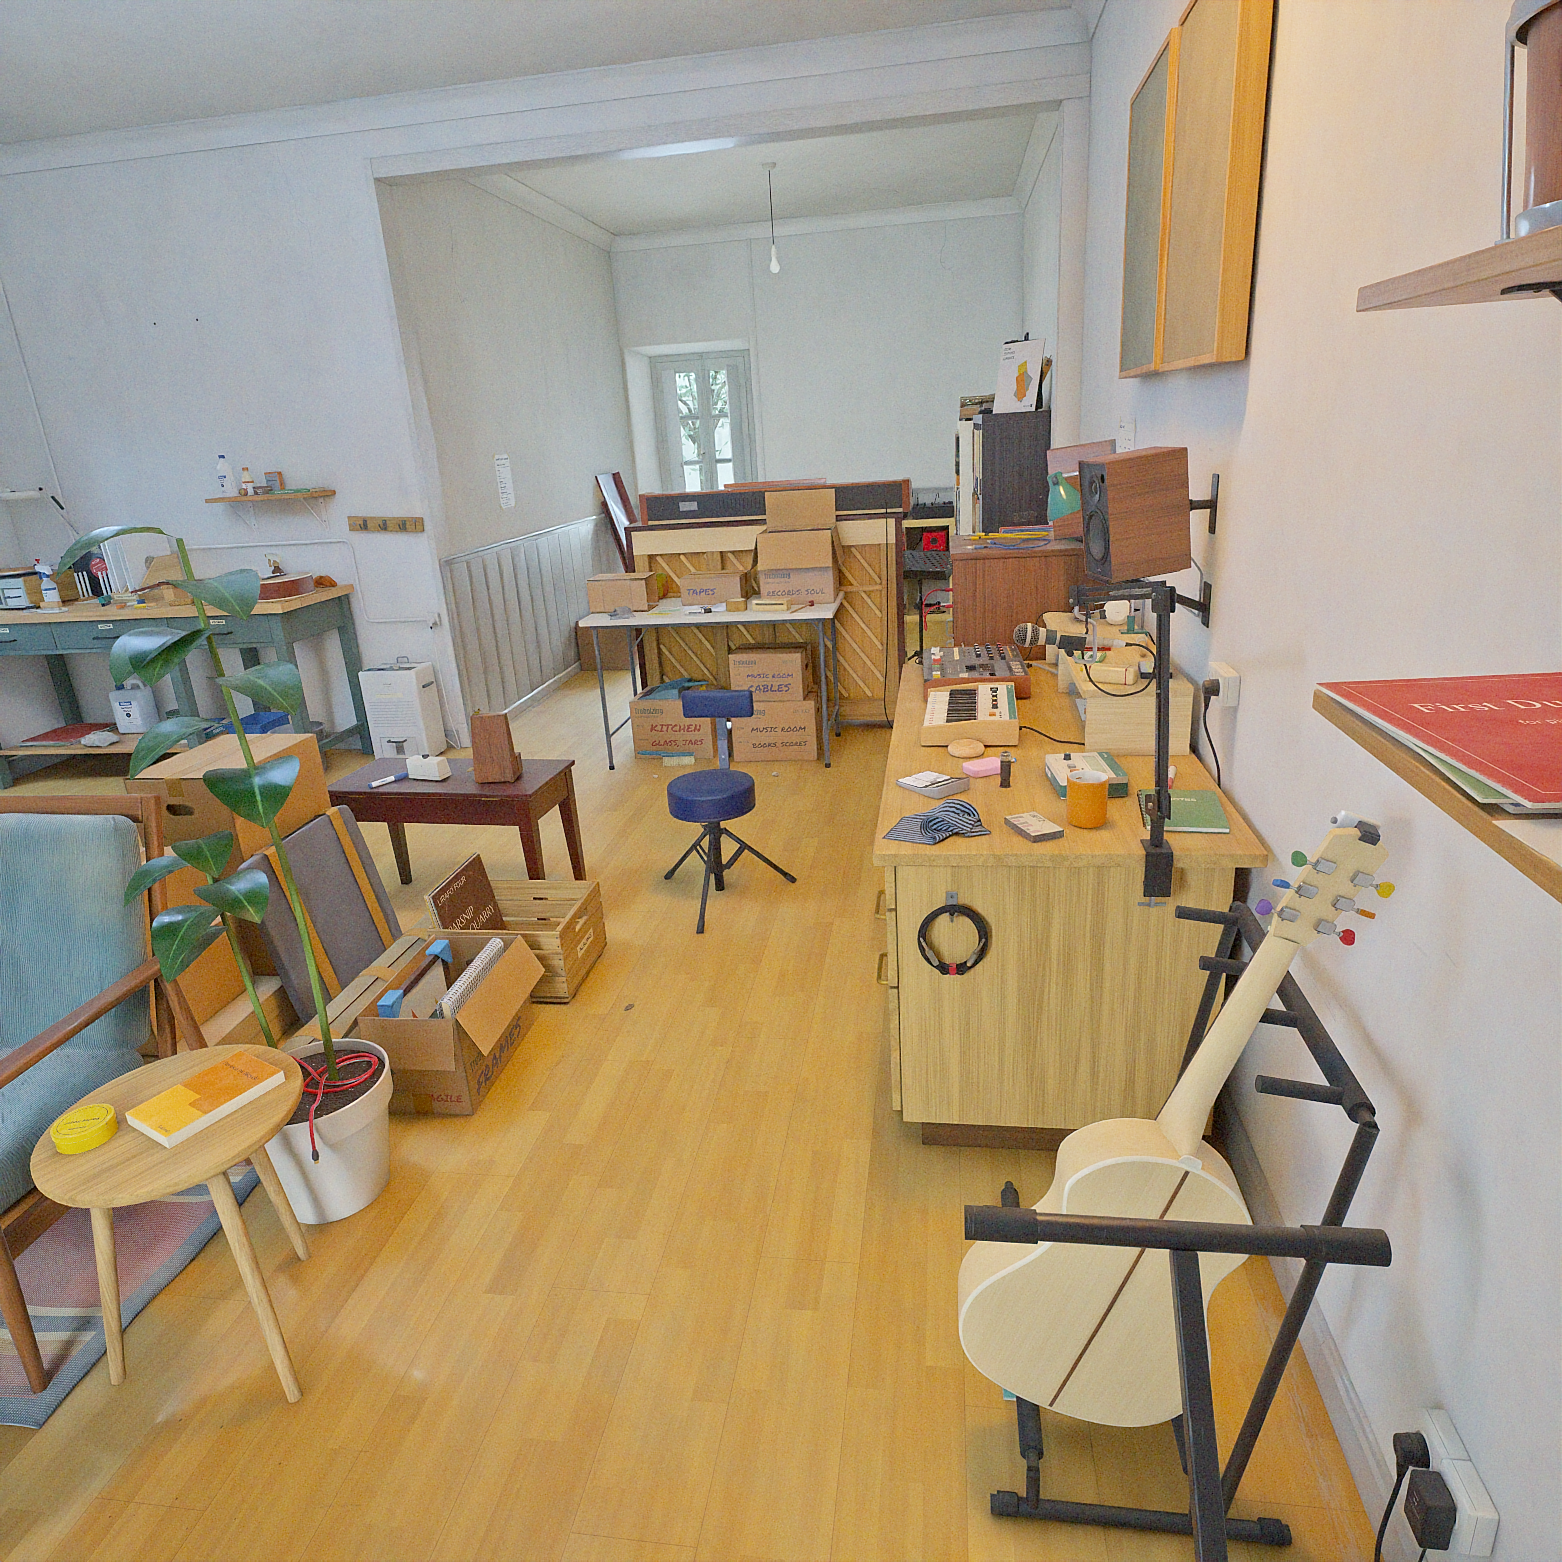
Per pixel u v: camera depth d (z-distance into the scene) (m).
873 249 7.622
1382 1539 1.298
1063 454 2.984
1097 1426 1.601
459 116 4.464
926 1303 1.845
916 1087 2.187
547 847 4.045
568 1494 1.551
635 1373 1.745
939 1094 2.184
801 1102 2.416
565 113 4.406
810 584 4.687
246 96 4.322
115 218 4.845
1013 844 1.941
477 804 3.230
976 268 7.560
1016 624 3.357
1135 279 2.819
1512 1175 1.093
